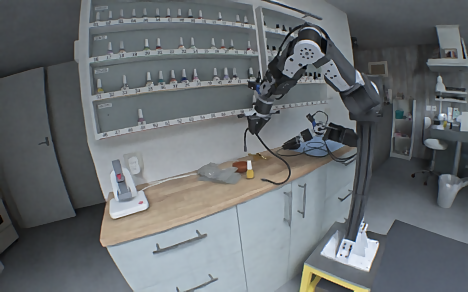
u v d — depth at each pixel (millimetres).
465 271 454
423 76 2133
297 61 401
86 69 544
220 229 627
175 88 744
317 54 360
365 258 612
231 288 706
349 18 1623
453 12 763
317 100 1341
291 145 871
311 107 1322
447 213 1071
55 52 1337
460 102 1624
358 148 599
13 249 906
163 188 727
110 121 682
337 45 1440
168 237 528
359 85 407
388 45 2449
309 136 849
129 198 594
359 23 1723
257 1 964
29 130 1388
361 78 408
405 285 676
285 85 497
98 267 1101
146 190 714
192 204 593
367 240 711
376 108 493
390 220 1336
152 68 742
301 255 954
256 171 825
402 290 654
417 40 1866
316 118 1370
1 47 652
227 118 978
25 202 1351
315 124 844
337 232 826
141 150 775
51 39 1055
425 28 1369
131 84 707
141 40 692
